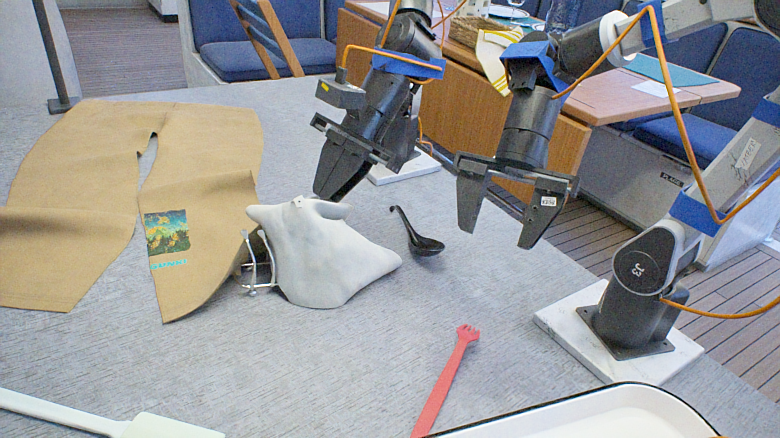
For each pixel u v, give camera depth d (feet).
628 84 5.235
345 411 1.715
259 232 2.058
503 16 7.326
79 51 11.527
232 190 2.693
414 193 2.988
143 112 3.438
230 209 2.638
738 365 5.389
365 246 2.178
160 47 12.374
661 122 6.975
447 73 5.657
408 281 2.314
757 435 1.806
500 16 7.387
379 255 2.222
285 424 1.651
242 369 1.815
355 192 2.927
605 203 7.648
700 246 1.875
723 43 7.264
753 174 1.502
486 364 1.951
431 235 2.642
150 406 1.655
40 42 4.517
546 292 2.350
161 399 1.681
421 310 2.164
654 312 1.905
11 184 2.627
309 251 2.036
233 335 1.942
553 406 1.097
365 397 1.769
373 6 7.204
